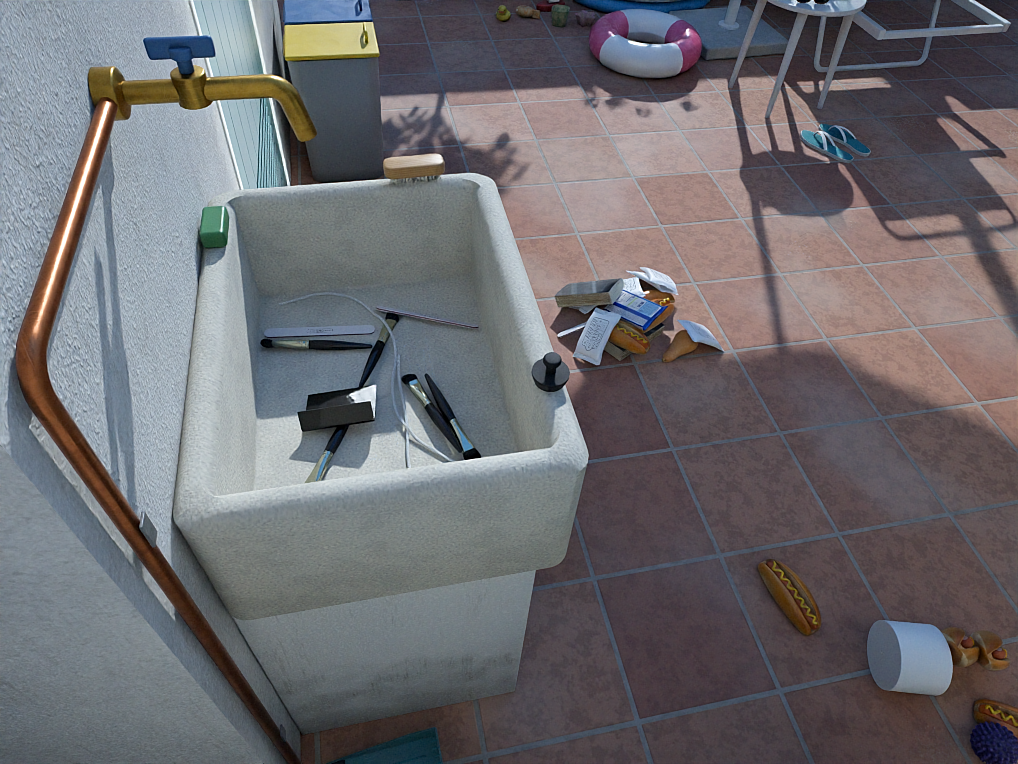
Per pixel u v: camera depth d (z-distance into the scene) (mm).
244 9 1828
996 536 1671
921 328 2143
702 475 1744
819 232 2445
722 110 2991
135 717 780
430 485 755
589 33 3250
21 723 729
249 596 836
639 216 2454
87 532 530
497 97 2968
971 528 1682
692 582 1554
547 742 1325
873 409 1916
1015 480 1782
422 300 1227
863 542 1642
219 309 917
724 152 2765
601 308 2131
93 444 560
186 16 1104
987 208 2596
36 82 539
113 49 731
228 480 816
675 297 2181
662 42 3311
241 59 1660
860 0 2716
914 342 2100
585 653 1439
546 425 825
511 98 2968
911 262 2358
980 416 1919
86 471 509
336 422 1011
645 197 2533
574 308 2100
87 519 532
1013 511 1720
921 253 2394
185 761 922
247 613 866
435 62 3153
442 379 1109
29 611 573
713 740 1341
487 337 1170
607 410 1867
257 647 990
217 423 804
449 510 785
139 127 787
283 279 1195
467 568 900
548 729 1340
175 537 733
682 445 1803
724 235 2406
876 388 1969
